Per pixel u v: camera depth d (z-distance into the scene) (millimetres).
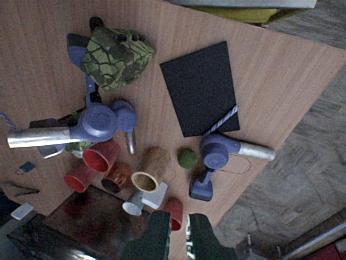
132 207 662
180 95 432
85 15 402
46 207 1167
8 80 596
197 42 365
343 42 856
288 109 386
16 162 925
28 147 804
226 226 1976
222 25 337
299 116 387
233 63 368
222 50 352
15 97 635
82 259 618
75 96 547
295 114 387
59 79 528
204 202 651
